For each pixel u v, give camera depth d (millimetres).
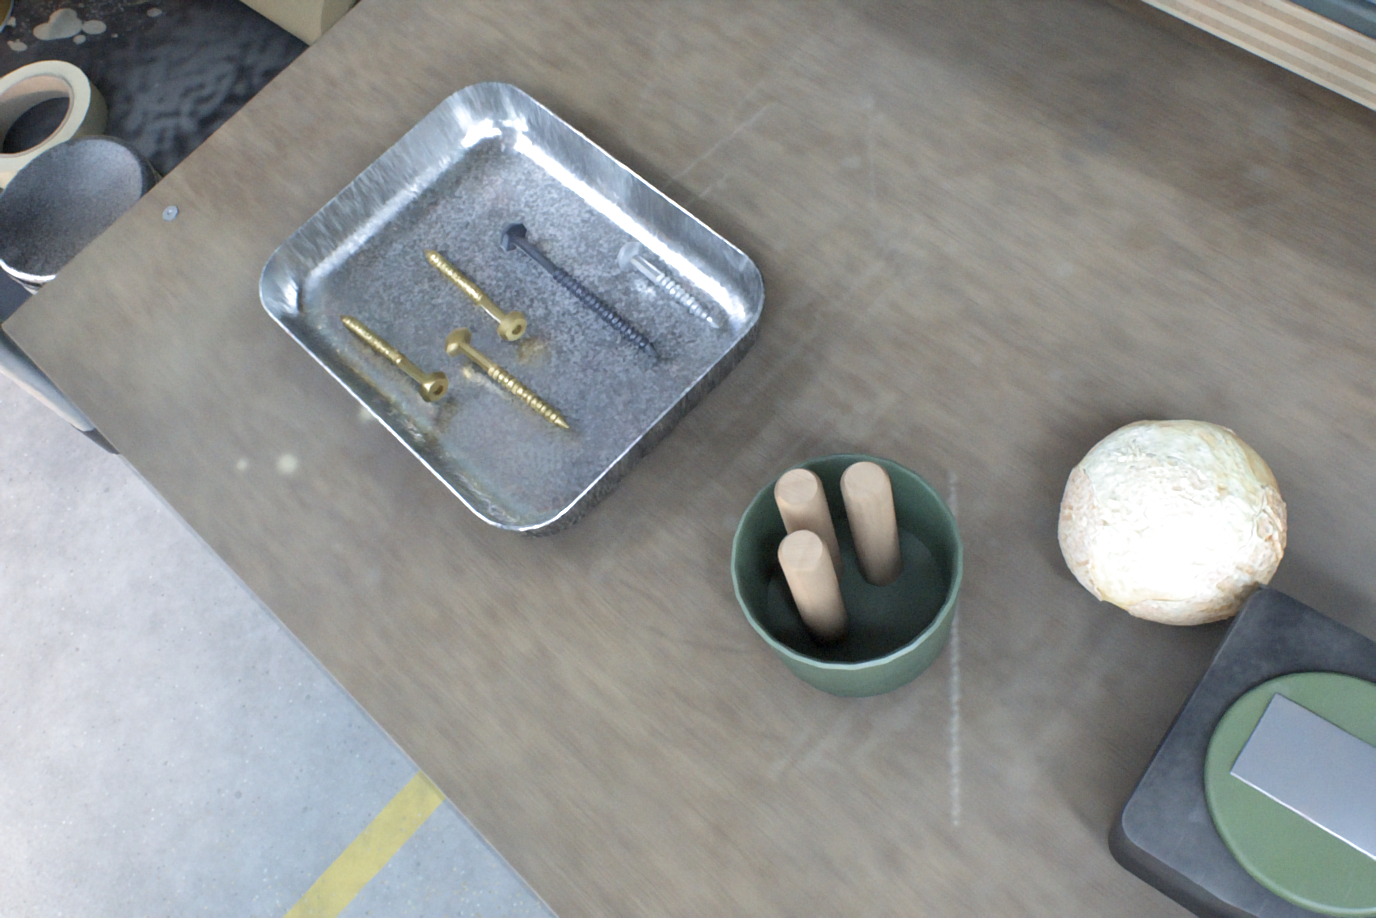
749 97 451
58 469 1524
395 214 456
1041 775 335
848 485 310
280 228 469
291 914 1238
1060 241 401
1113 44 429
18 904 1299
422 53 492
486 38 489
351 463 419
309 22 940
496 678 377
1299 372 367
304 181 476
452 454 410
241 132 494
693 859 343
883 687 345
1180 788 293
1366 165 391
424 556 399
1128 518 323
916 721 347
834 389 395
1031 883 324
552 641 378
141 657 1392
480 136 462
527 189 451
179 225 480
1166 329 381
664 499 391
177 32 1054
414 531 404
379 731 1299
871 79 443
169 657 1385
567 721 367
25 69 1037
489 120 460
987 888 326
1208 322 380
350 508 412
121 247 481
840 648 355
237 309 457
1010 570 359
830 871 335
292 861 1260
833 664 320
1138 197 402
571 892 346
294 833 1272
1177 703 336
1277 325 375
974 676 349
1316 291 377
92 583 1445
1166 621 331
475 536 398
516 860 353
